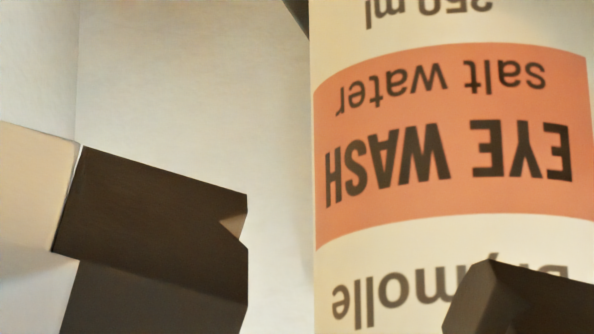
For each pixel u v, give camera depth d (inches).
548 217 9.16
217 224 2.84
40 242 2.53
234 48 14.91
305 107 14.37
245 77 14.74
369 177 9.65
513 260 9.02
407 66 9.73
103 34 15.55
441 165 9.36
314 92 10.58
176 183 2.99
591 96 9.73
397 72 9.76
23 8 14.33
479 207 9.18
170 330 2.55
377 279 9.34
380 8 10.02
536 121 9.41
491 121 9.39
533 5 9.75
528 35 9.65
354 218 9.66
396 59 9.80
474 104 9.45
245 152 14.43
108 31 15.54
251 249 14.02
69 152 2.99
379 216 9.49
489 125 9.38
